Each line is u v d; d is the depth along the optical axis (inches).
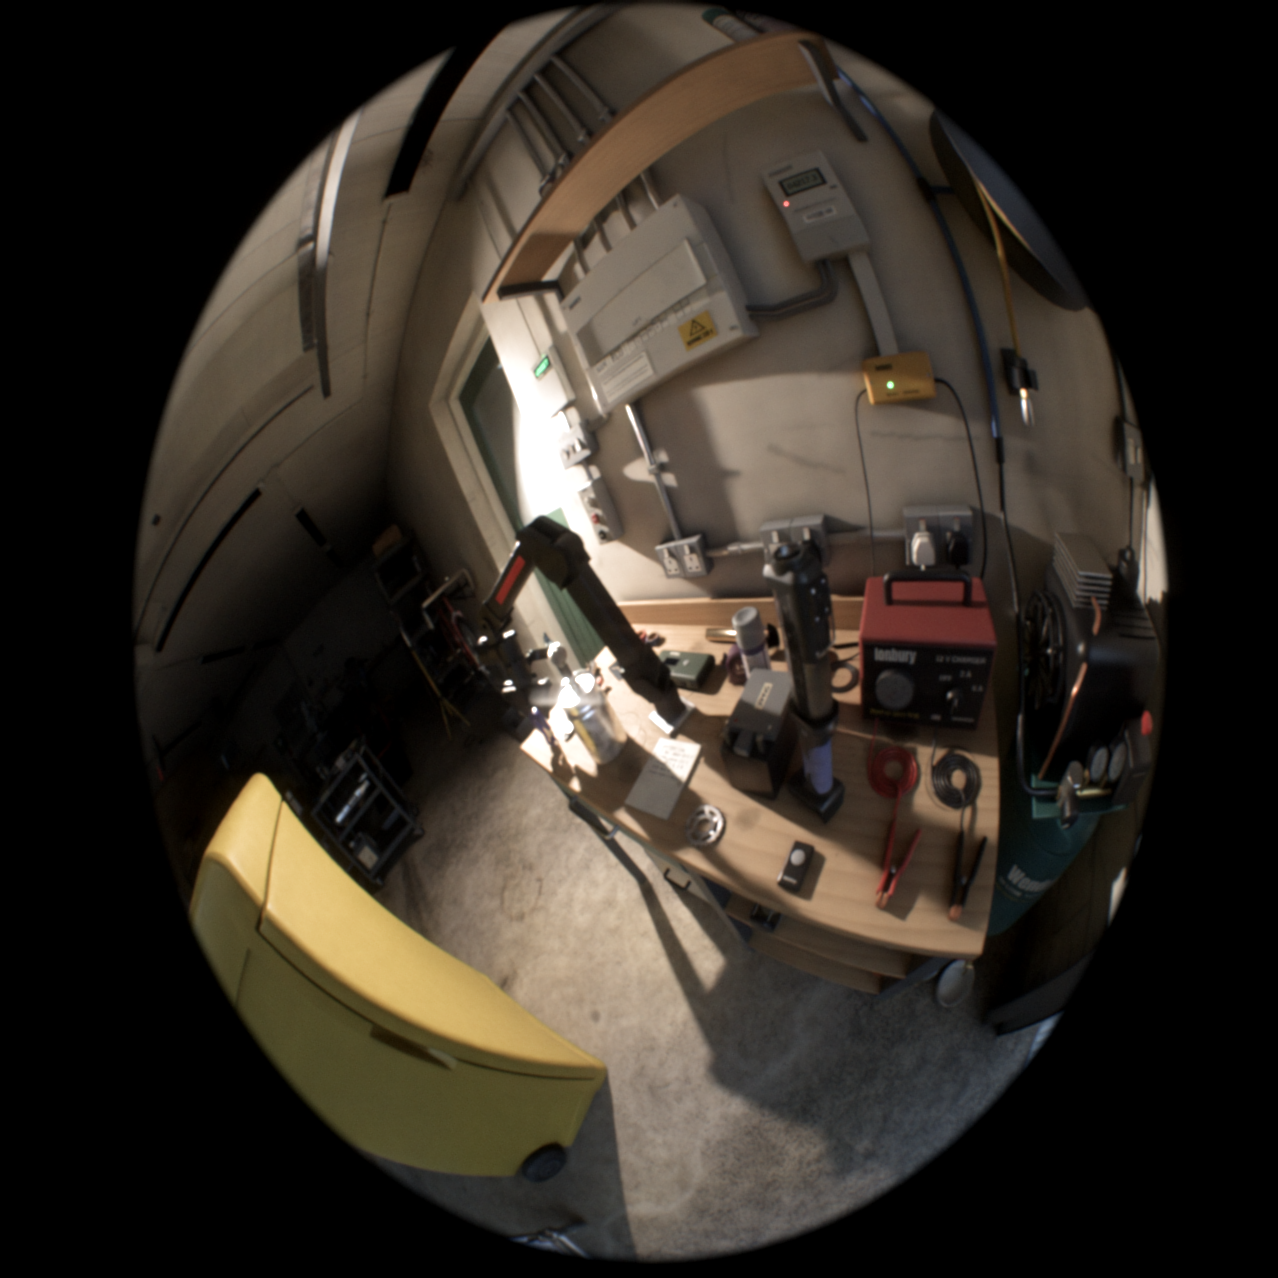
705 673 30.22
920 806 13.08
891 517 20.12
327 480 67.86
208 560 21.19
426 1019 12.81
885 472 18.81
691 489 30.88
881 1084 10.62
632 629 26.55
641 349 21.56
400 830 76.27
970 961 13.06
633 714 31.86
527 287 22.42
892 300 11.76
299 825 21.41
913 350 12.78
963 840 9.64
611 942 42.53
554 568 22.78
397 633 221.47
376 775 78.86
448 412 58.38
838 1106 11.38
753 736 18.44
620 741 28.21
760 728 18.49
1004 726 18.37
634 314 19.86
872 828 14.10
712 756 23.93
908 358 12.64
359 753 67.94
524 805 75.86
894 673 15.28
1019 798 10.51
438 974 24.72
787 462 23.67
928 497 17.25
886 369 14.08
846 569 24.94
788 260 14.43
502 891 57.06
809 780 16.10
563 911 49.73
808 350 17.74
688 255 15.11
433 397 52.56
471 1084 11.94
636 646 26.12
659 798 22.85
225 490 20.22
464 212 21.98
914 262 8.93
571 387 32.02
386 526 174.45
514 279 20.67
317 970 6.65
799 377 19.32
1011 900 9.45
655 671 26.69
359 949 13.74
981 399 10.76
